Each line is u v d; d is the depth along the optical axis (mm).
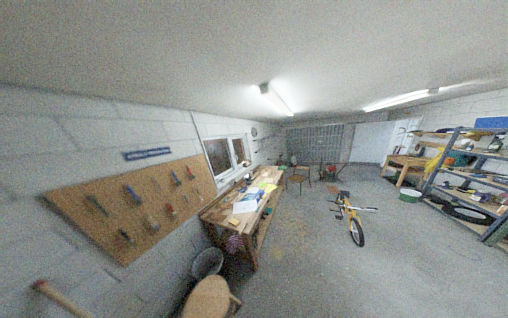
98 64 384
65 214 553
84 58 353
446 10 306
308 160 5144
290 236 1654
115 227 688
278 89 777
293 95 948
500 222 1225
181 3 234
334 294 1046
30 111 477
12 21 238
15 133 454
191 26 284
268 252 1464
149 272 865
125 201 724
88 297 619
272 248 1509
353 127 3953
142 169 796
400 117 3068
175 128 1011
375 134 3556
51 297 506
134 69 427
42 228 505
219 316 692
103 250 662
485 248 1288
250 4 248
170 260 1000
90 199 590
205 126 1313
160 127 906
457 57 568
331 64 522
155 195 870
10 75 397
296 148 5141
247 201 1449
